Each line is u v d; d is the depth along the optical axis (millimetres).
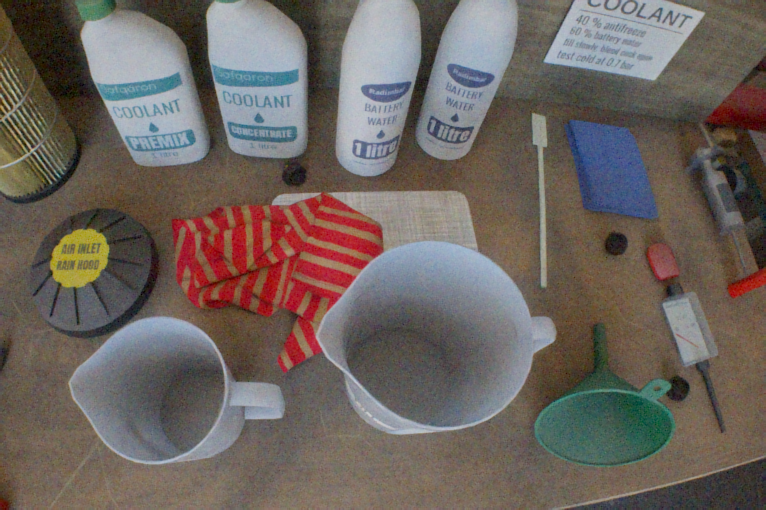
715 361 558
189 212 548
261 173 582
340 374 494
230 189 567
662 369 543
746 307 601
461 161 629
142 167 565
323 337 317
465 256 364
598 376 450
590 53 592
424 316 481
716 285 608
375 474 457
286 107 505
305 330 496
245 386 344
